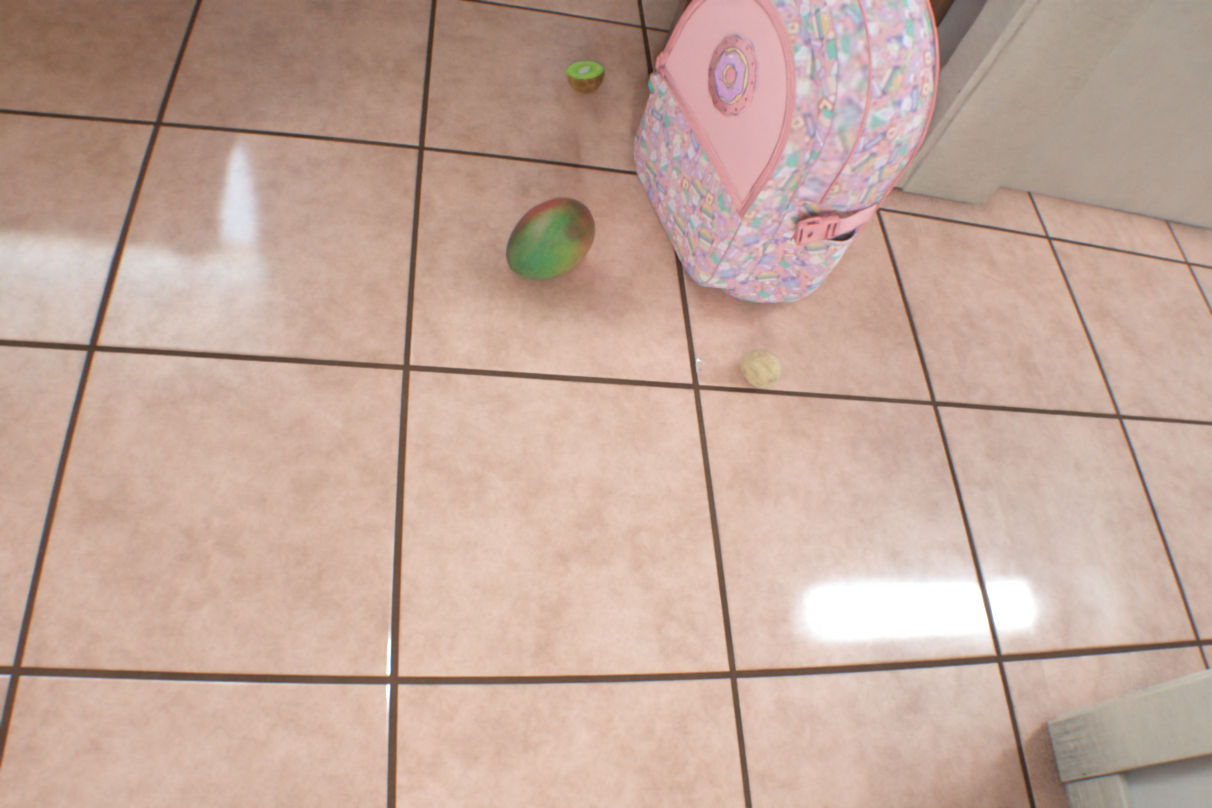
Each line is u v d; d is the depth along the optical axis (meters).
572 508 0.907
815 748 0.842
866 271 1.198
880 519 0.998
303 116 1.082
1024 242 1.331
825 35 0.810
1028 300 1.263
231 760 0.706
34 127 0.971
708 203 0.991
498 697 0.792
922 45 0.816
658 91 1.048
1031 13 1.018
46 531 0.757
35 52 1.029
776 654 0.882
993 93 1.135
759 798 0.804
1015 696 0.925
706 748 0.816
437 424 0.916
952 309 1.206
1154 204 1.447
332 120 1.091
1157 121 1.264
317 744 0.731
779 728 0.843
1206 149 1.324
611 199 1.141
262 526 0.814
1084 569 1.038
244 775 0.703
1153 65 1.163
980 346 1.184
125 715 0.700
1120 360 1.255
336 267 0.981
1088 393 1.198
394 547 0.840
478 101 1.172
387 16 1.218
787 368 1.073
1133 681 0.974
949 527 1.017
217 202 0.984
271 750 0.719
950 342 1.172
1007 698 0.924
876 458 1.040
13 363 0.825
